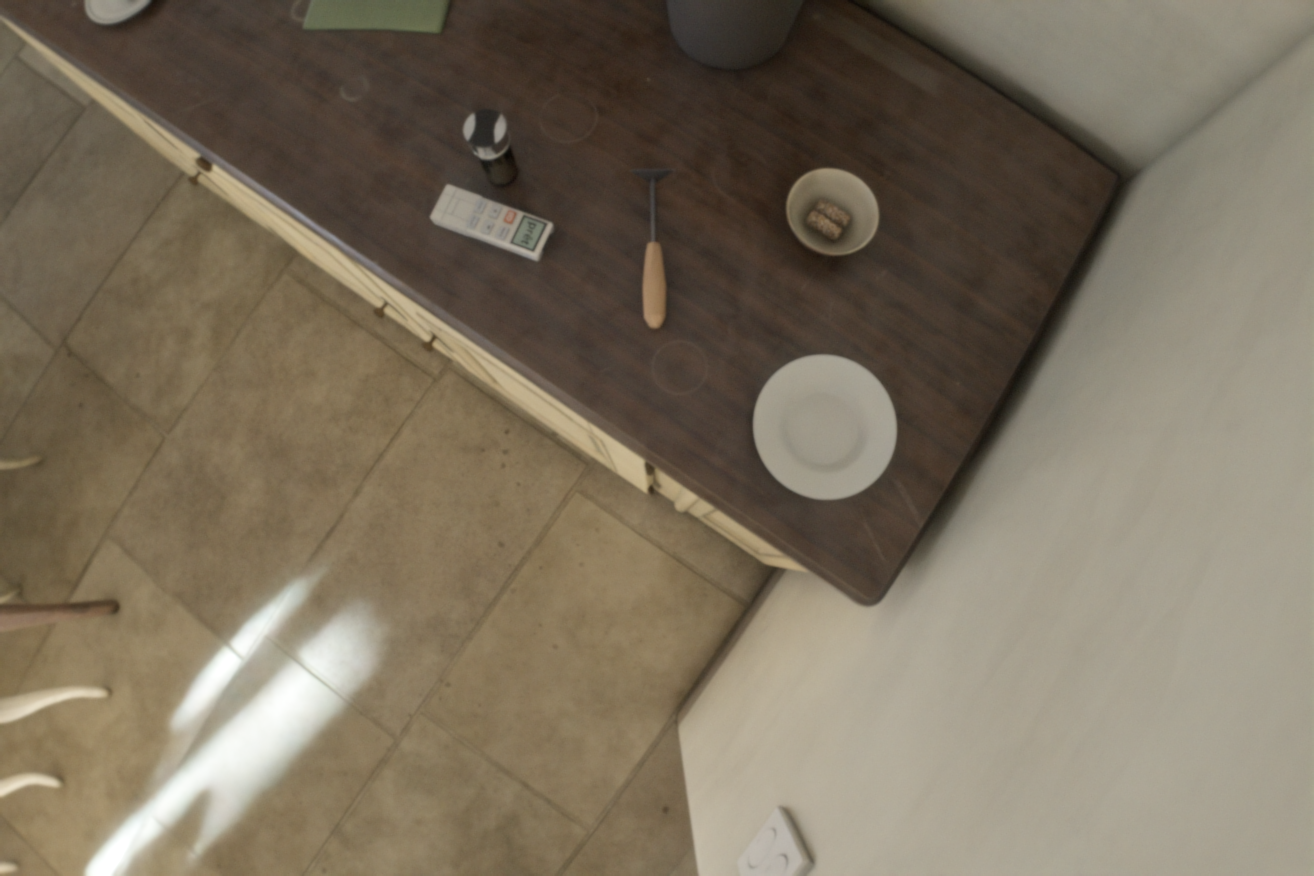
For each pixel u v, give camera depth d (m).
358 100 0.970
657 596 1.813
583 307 0.924
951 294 0.921
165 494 1.860
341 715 1.779
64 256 1.962
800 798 0.755
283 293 1.931
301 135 0.964
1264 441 0.402
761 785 0.894
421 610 1.814
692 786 1.189
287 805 1.747
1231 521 0.394
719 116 0.958
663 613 1.807
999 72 0.975
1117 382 0.663
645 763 1.757
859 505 0.887
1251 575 0.351
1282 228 0.502
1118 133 0.924
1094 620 0.476
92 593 1.825
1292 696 0.278
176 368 1.907
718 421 0.902
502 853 1.729
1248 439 0.420
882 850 0.536
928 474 0.891
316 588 1.823
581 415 0.914
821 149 0.950
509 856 1.728
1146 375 0.612
